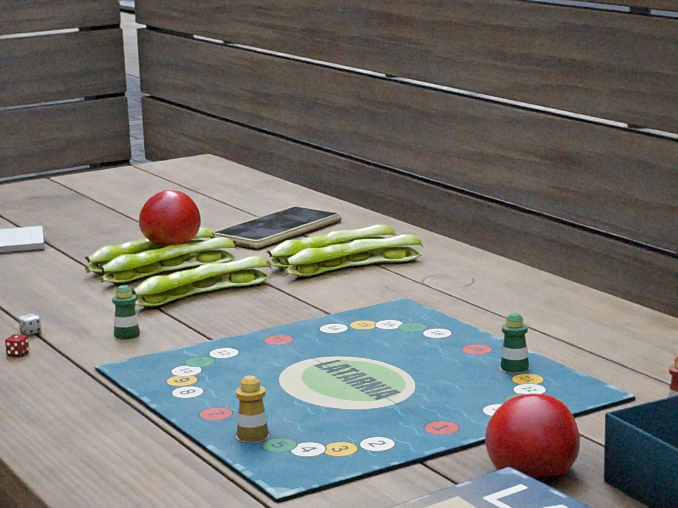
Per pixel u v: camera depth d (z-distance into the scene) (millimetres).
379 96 2027
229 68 2406
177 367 1233
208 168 2016
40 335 1342
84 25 2672
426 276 1481
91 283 1497
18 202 1857
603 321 1326
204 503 984
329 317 1351
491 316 1350
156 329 1346
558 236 1738
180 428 1105
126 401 1177
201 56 2489
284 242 1521
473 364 1217
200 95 2518
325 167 2187
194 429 1100
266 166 2350
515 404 997
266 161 2347
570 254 1724
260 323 1353
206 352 1268
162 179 1959
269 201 1817
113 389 1201
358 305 1396
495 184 1830
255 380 1070
